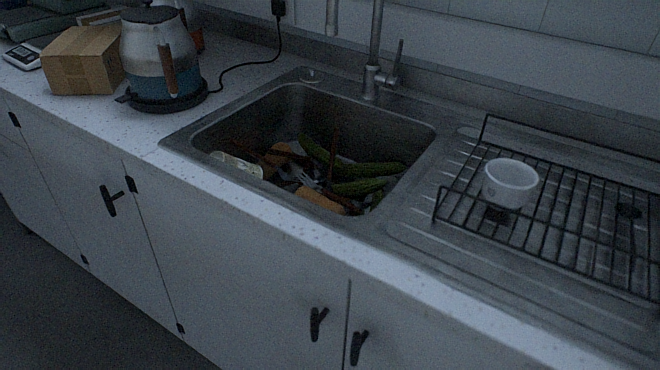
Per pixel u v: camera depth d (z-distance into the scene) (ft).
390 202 2.425
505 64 2.964
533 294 1.972
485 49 2.985
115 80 3.407
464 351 2.042
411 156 3.356
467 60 3.095
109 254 4.368
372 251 2.132
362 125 3.476
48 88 3.402
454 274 2.023
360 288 2.244
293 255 2.438
